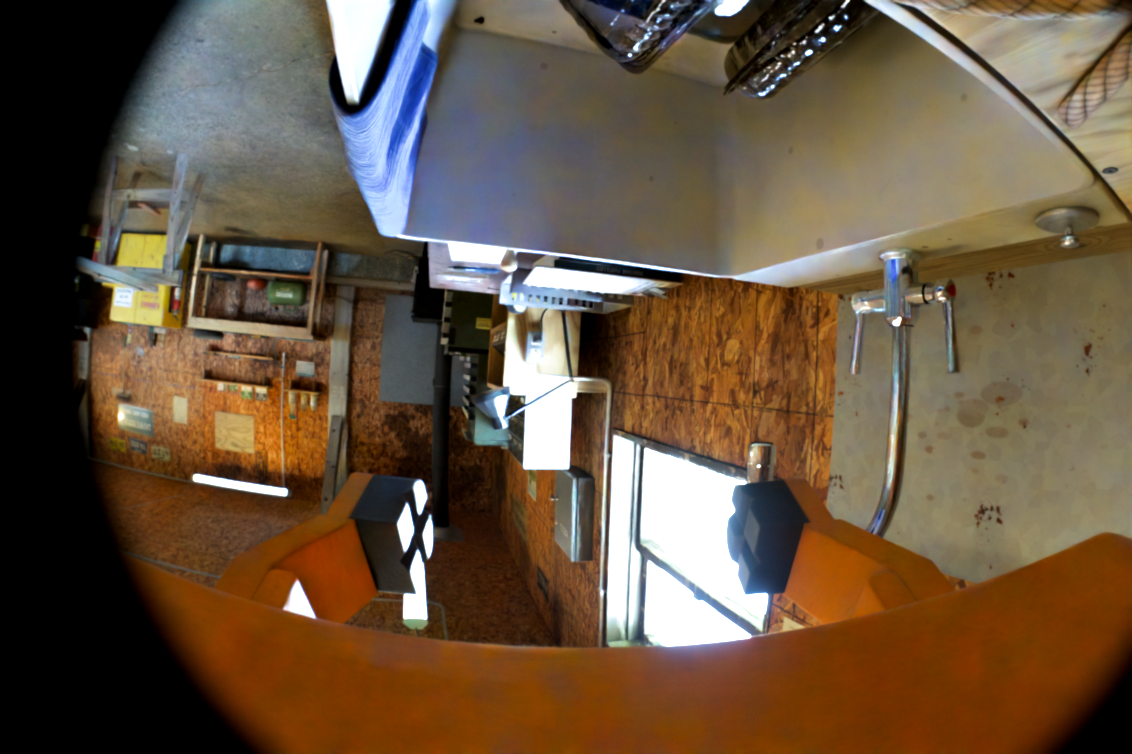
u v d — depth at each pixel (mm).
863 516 779
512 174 640
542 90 653
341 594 70
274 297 3954
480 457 5156
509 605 2973
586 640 2050
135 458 3359
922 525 664
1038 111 218
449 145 605
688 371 1404
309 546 64
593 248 686
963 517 599
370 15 213
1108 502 399
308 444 4391
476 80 615
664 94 727
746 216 730
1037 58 122
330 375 4499
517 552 3687
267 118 1704
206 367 3913
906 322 526
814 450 920
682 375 1434
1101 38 97
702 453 1296
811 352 956
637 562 1883
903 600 63
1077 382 466
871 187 507
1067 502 453
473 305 2369
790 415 996
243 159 2083
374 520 75
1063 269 493
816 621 837
